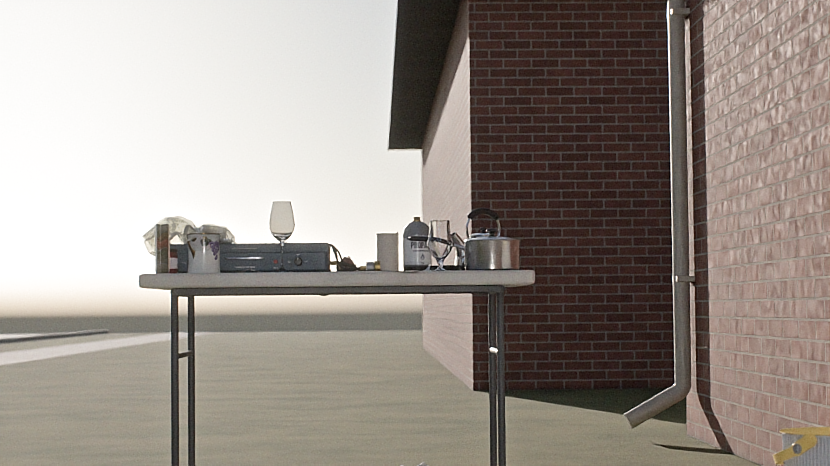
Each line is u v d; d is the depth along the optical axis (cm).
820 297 489.8
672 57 690.9
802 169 509.2
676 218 687.2
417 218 523.5
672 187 689.5
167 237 476.6
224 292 476.5
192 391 520.3
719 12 629.6
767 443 558.2
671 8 692.0
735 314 606.6
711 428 652.1
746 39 584.3
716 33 635.6
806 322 506.0
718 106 633.3
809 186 501.1
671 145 690.6
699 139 671.2
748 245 584.4
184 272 497.3
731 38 608.9
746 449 590.2
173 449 477.0
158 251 478.8
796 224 517.1
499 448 483.1
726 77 618.3
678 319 685.1
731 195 611.7
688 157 695.3
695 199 680.9
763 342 562.9
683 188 687.3
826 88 481.0
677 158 688.1
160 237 482.4
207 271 477.8
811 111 497.9
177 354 478.7
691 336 692.2
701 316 670.5
